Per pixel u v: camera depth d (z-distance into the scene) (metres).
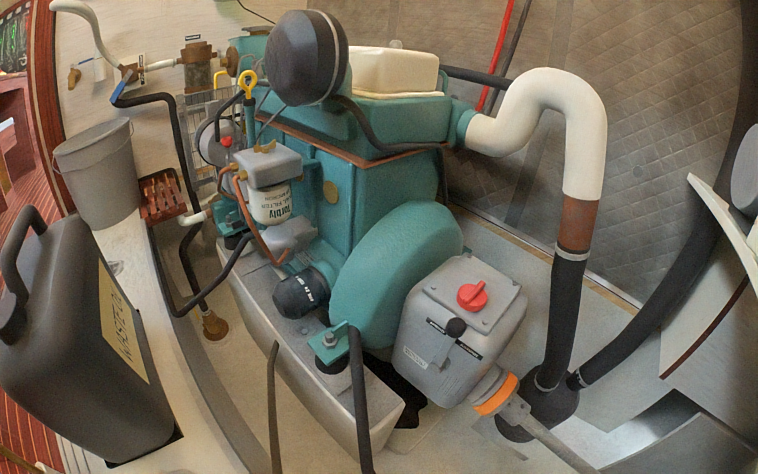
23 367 0.073
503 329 0.402
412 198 0.520
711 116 0.244
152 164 0.841
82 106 0.530
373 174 0.412
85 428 0.126
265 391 0.822
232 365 0.878
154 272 0.493
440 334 0.427
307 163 0.447
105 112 0.613
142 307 0.416
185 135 0.631
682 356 0.283
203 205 1.003
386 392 0.467
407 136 0.423
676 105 0.308
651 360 0.467
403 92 0.399
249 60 0.551
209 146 0.552
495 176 0.709
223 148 0.580
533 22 0.469
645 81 0.344
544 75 0.352
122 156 0.573
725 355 0.190
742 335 0.158
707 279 0.301
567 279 0.439
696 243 0.305
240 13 0.795
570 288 0.441
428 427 0.754
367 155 0.389
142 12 0.531
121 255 0.516
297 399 0.824
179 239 0.977
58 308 0.133
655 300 0.403
